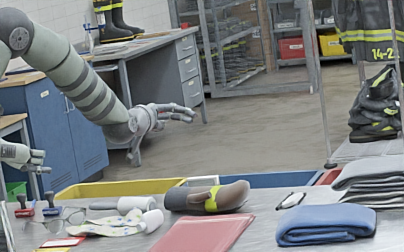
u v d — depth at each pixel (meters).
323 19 11.331
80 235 2.520
